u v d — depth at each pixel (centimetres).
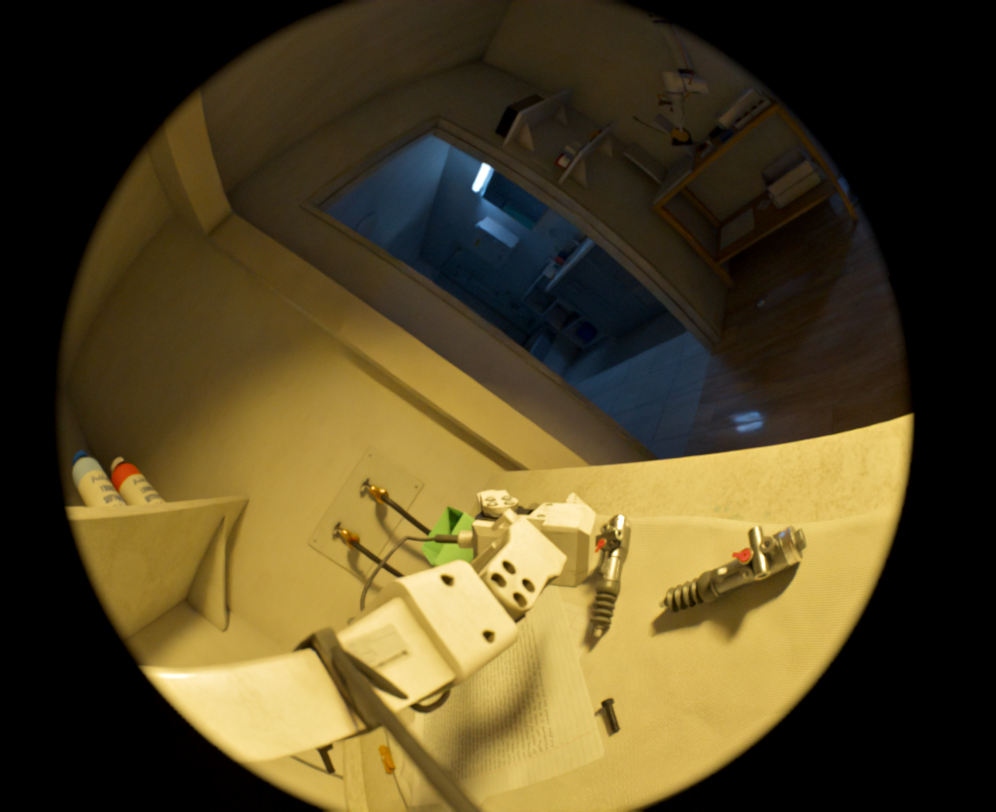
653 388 213.5
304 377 88.4
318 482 84.8
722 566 16.8
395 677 6.1
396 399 95.4
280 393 85.6
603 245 167.2
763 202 144.6
